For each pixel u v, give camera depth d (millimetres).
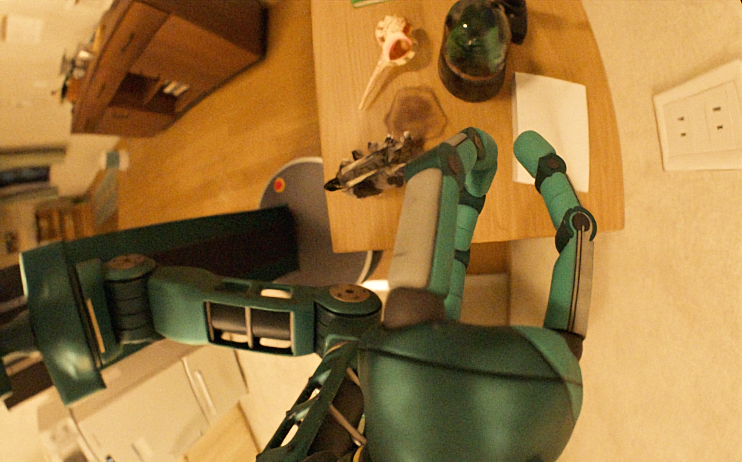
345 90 290
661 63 87
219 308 278
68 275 151
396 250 83
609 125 193
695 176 82
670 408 89
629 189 189
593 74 187
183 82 965
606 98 187
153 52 642
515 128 225
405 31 219
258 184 1244
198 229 539
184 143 1422
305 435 124
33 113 549
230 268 631
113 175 2045
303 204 890
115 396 667
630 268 196
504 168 249
